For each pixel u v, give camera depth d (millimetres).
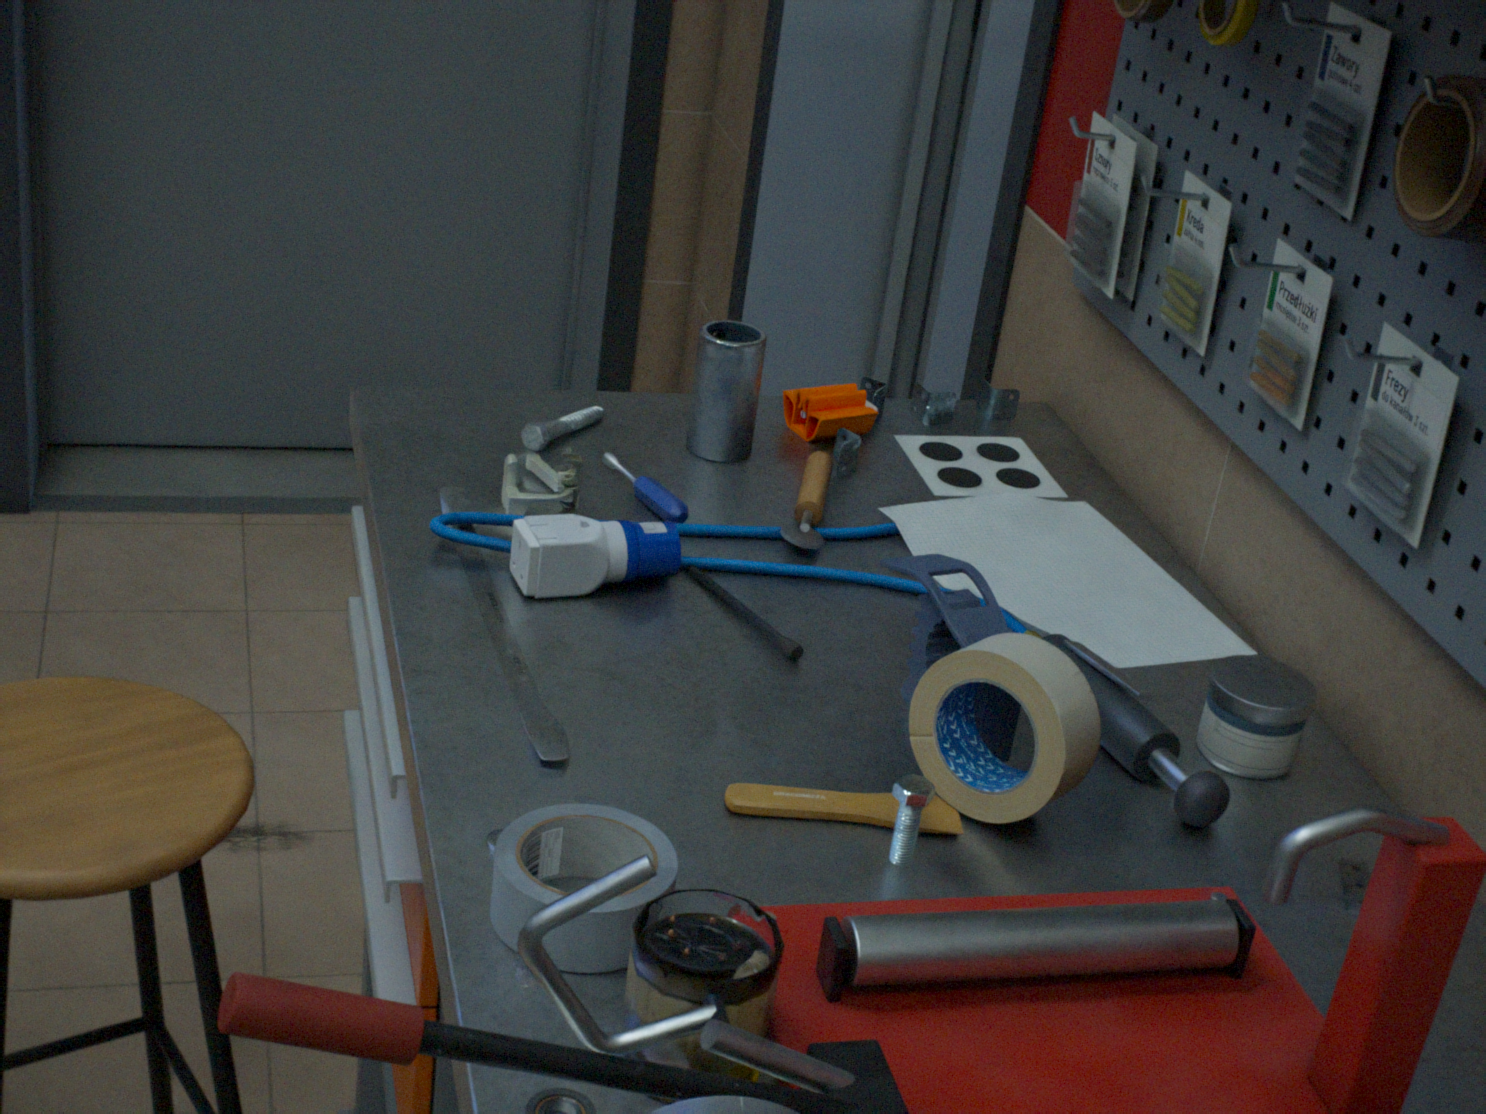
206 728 1898
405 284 3757
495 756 1410
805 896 1313
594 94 3640
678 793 1398
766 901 1303
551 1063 990
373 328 3783
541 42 3606
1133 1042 1194
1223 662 1528
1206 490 1785
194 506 3611
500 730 1439
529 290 3817
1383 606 1521
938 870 1356
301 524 3607
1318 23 1490
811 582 1695
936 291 3294
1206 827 1443
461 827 1332
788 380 3343
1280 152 1637
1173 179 1814
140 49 3457
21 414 3431
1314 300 1558
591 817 1281
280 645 3240
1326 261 1567
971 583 1729
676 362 3669
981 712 1451
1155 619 1713
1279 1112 1156
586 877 1301
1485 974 1330
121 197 3566
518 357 3875
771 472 1877
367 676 1836
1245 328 1690
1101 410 1990
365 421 1864
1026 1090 1145
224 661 3177
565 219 3768
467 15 3555
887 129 3178
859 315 3317
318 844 2795
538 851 1275
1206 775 1427
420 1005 1636
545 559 1594
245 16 3471
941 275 3271
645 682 1521
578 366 3815
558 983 1022
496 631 1559
